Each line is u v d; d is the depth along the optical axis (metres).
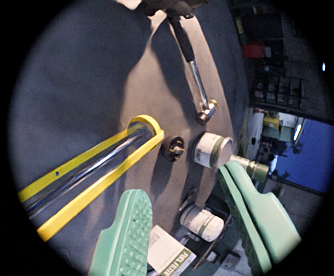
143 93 0.219
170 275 0.212
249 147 5.336
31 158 0.112
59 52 0.111
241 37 2.383
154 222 0.325
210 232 0.344
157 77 0.231
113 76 0.175
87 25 0.123
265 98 3.391
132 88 0.202
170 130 0.287
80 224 0.174
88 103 0.159
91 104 0.163
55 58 0.110
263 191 2.203
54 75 0.116
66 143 0.147
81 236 0.176
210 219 0.377
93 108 0.166
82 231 0.178
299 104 2.677
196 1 0.114
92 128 0.172
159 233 0.312
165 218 0.359
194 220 0.390
